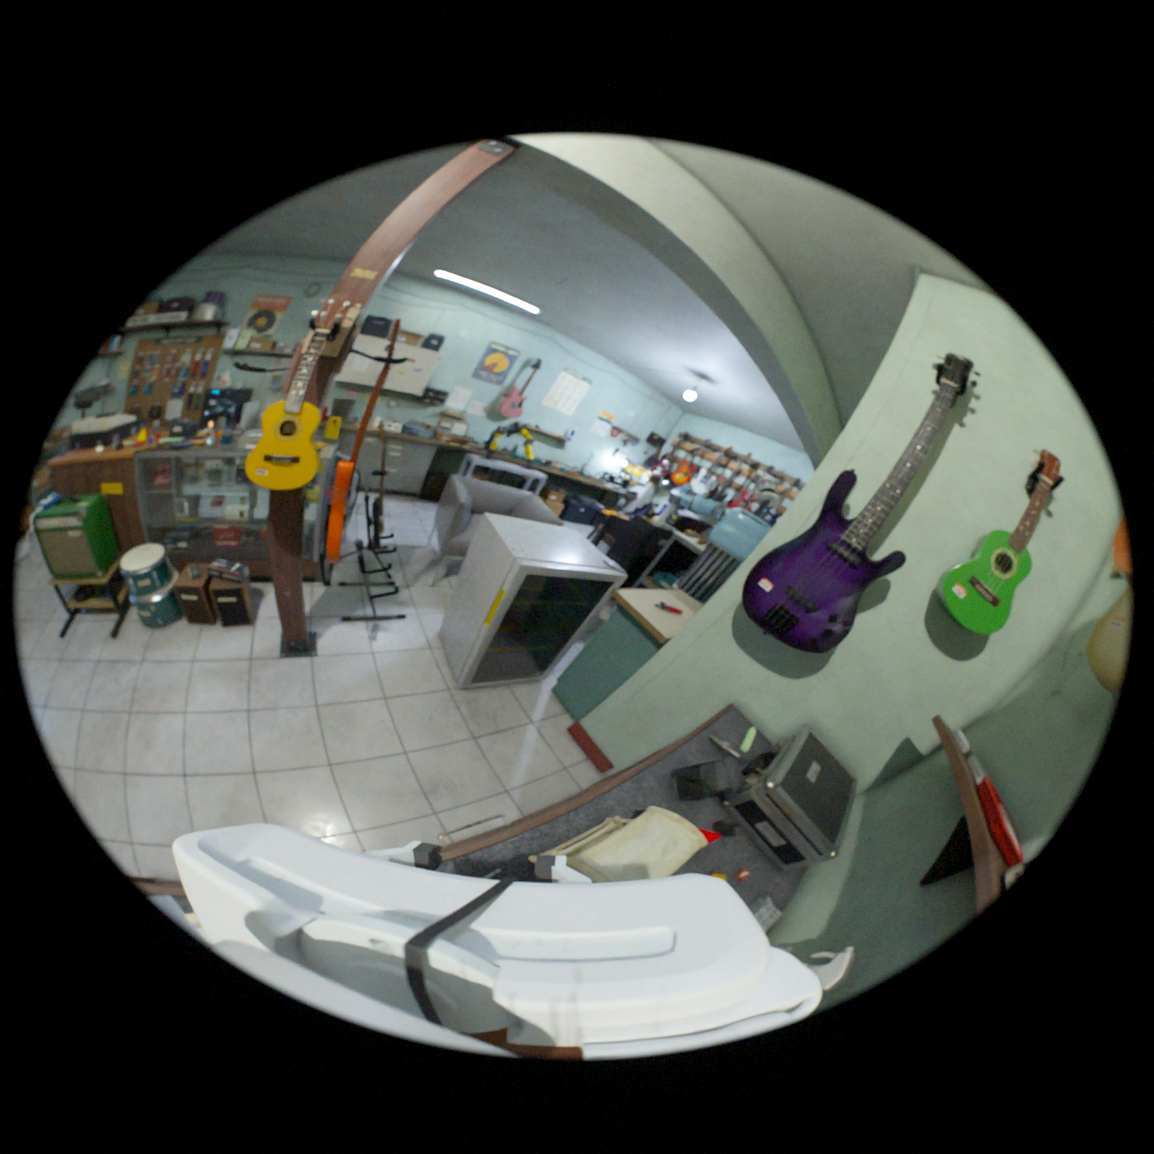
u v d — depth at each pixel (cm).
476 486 213.0
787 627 64.9
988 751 20.9
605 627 136.4
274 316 97.9
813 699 69.0
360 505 250.3
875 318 47.9
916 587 49.3
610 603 285.4
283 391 45.0
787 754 54.1
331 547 80.6
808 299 63.4
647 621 112.4
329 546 79.9
